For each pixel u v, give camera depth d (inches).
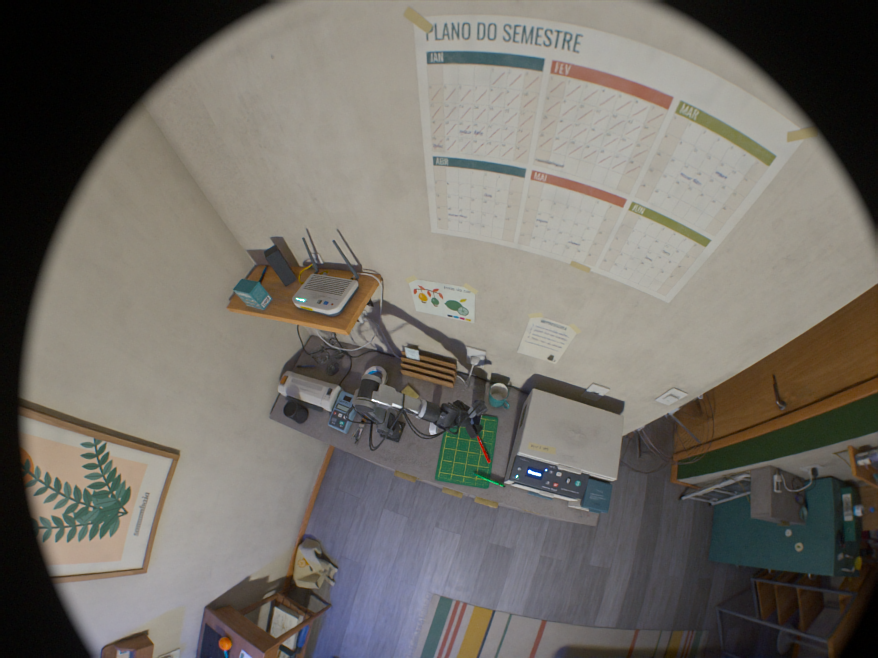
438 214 19.54
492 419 43.88
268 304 27.66
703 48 3.88
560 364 35.39
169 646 20.68
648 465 71.22
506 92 9.49
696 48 4.04
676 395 31.04
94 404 13.48
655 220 13.74
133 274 14.59
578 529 65.47
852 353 19.58
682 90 6.07
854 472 18.23
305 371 47.16
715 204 10.50
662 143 9.08
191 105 8.84
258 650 28.10
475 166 14.75
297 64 8.01
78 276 9.19
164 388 22.26
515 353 36.55
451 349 40.81
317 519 65.62
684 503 66.60
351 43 7.21
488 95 9.87
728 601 53.51
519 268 22.92
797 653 38.47
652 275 17.95
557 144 11.73
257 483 44.06
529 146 12.41
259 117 11.29
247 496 41.49
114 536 15.48
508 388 45.98
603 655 51.84
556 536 64.98
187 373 25.38
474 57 7.87
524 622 56.75
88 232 8.64
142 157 9.96
